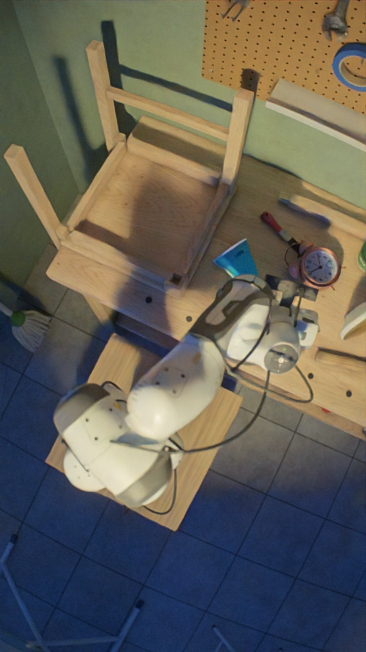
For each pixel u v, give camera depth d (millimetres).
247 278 980
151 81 1316
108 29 1161
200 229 1308
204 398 787
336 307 1338
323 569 1928
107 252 1289
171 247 1352
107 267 1359
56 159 1970
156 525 1981
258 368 1293
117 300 1336
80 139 1839
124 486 714
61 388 2126
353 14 781
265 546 1959
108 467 714
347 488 2023
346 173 1308
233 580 1918
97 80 1130
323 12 812
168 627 1857
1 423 2080
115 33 1168
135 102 1173
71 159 2047
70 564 1926
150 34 1123
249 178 1436
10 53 1307
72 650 1813
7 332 2186
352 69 920
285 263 1368
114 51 1245
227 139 1158
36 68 1471
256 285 962
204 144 1465
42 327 2111
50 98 1628
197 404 770
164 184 1402
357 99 996
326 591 1900
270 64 1025
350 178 1320
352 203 1427
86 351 2169
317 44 902
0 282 1993
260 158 1446
